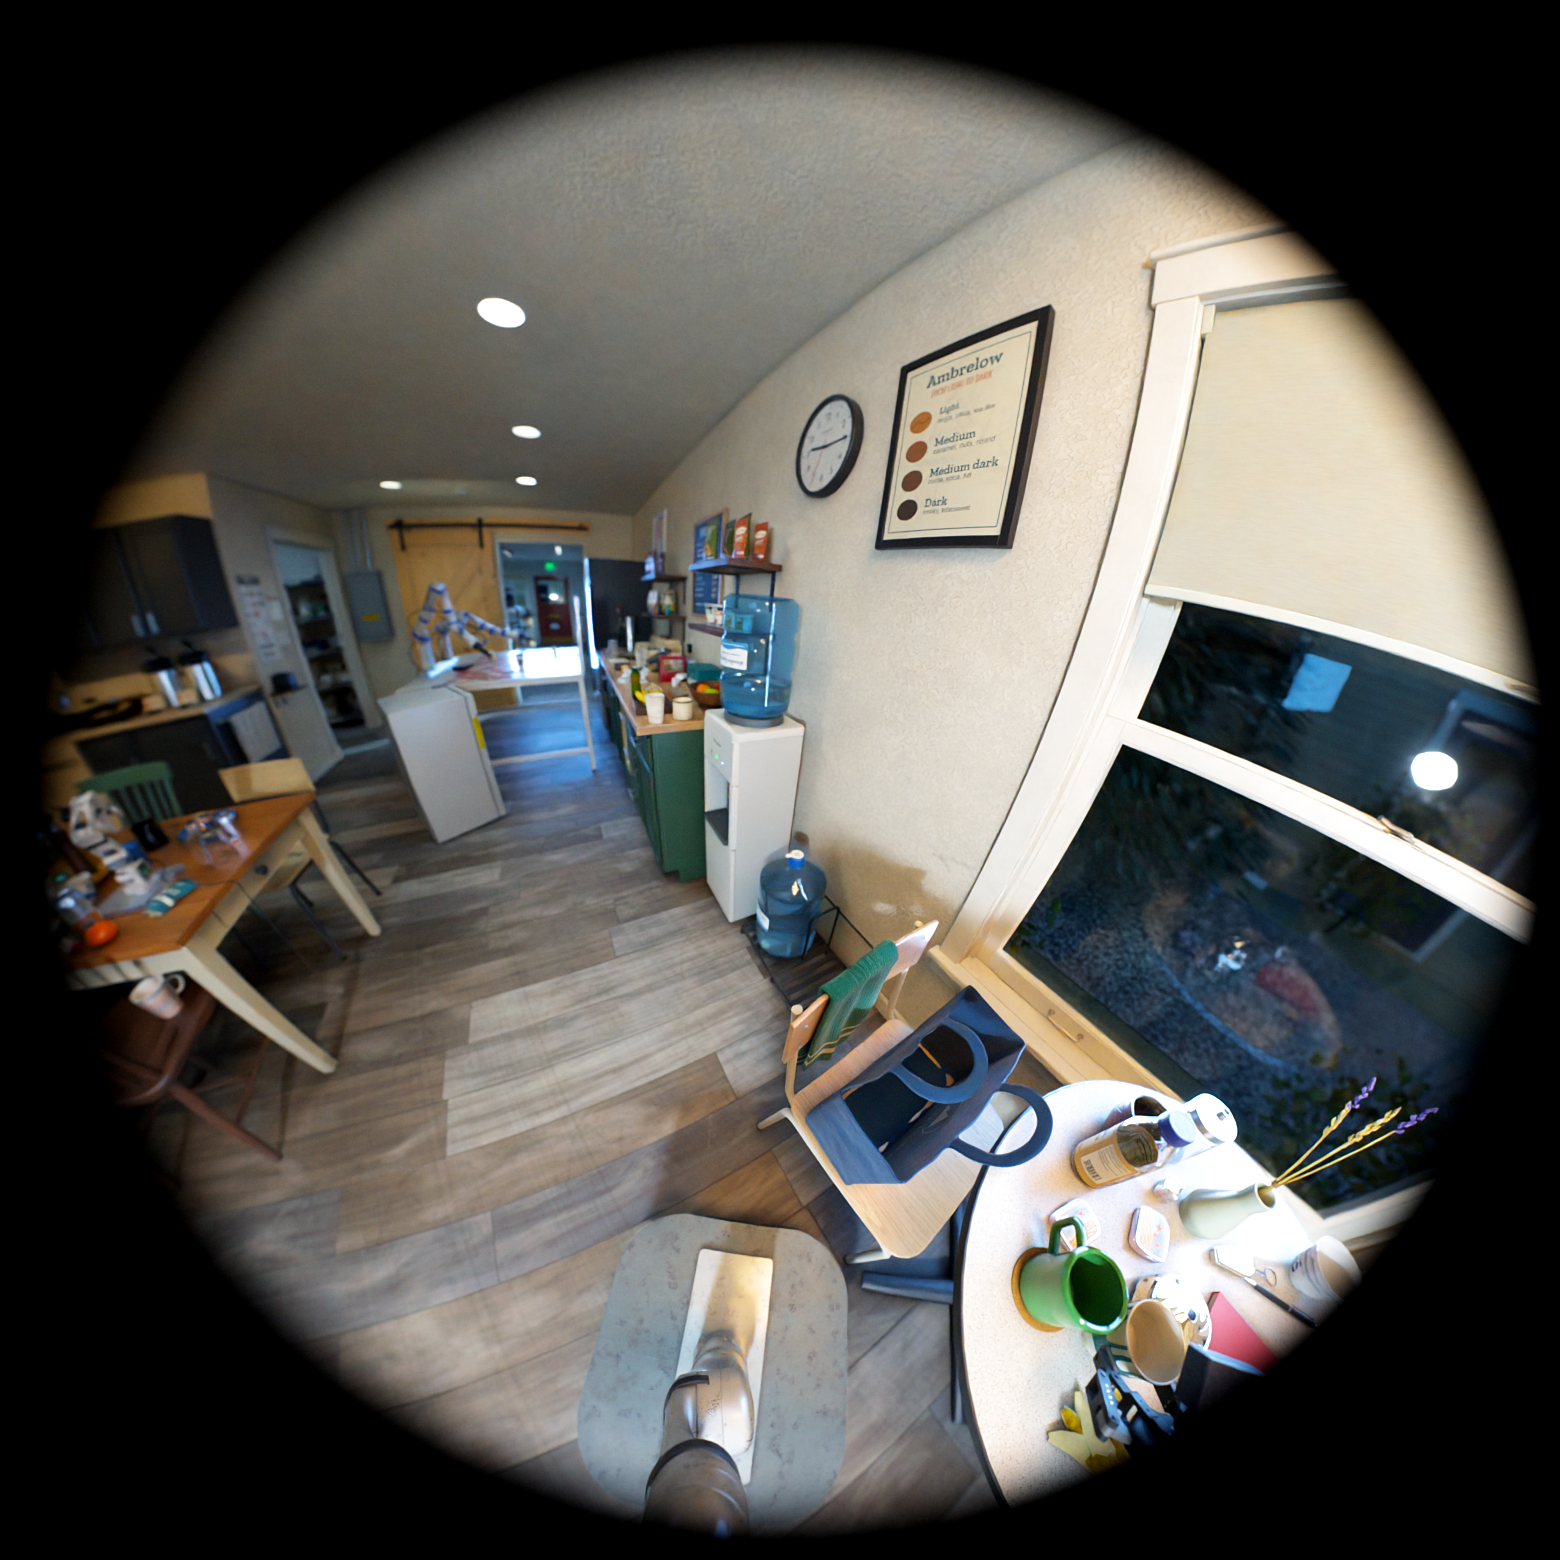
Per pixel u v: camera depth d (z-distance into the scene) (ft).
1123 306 1.002
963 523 2.236
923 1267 1.923
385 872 4.833
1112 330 1.105
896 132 0.789
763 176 1.153
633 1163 2.487
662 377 3.784
